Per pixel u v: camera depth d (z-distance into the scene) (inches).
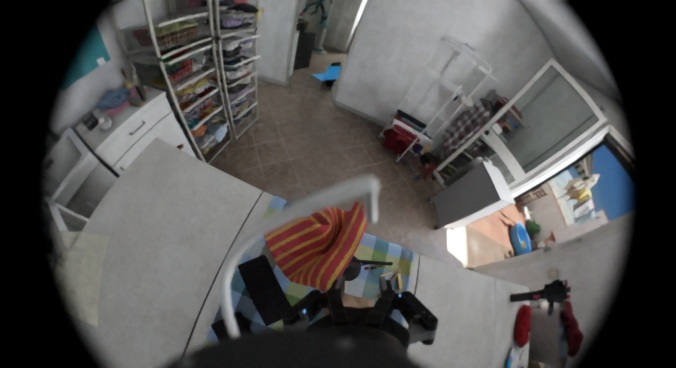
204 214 11.48
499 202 44.61
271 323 8.62
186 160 12.99
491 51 42.20
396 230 64.32
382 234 61.66
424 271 14.69
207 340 7.08
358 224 12.40
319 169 68.10
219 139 50.49
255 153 62.97
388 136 75.79
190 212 11.09
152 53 23.93
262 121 72.74
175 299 7.61
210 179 13.03
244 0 26.05
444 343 11.08
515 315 14.49
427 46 53.58
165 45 18.11
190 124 39.26
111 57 13.08
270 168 61.70
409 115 82.48
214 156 55.21
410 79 69.51
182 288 8.23
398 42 56.72
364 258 13.80
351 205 64.08
